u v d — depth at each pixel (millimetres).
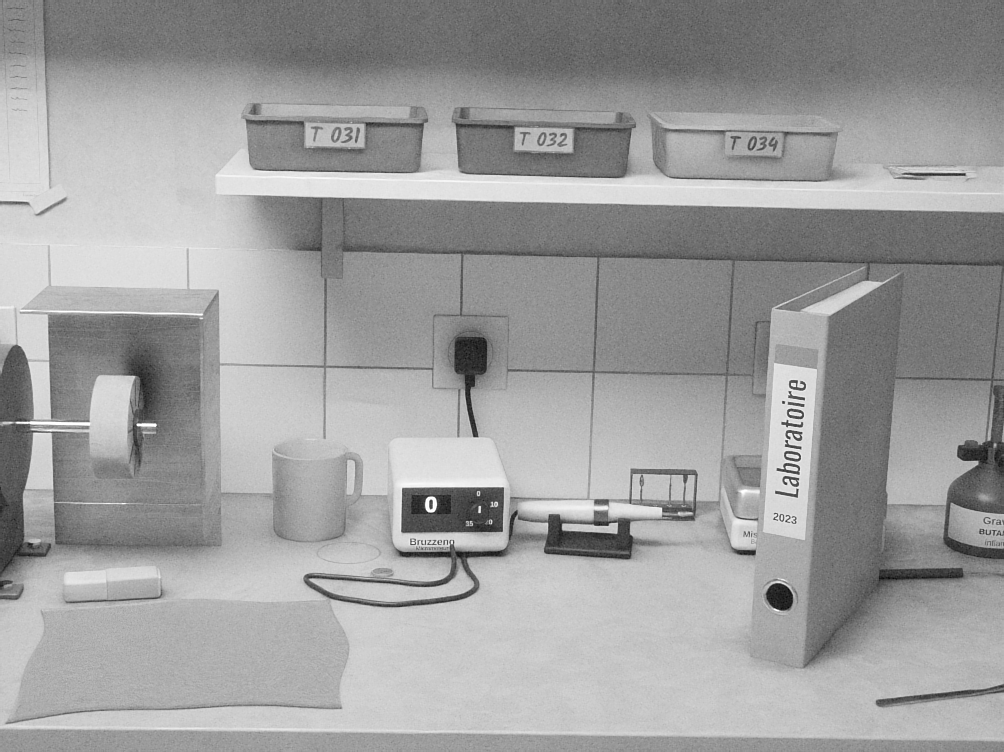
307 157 1760
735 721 1475
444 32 1919
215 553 1834
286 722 1449
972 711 1509
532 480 2036
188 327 1798
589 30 1924
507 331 1988
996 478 1887
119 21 1906
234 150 1943
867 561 1749
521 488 2037
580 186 1741
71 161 1940
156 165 1944
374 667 1562
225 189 1731
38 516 1933
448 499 1817
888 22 1932
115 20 1906
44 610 1666
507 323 1986
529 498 2041
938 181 1829
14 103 1919
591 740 1448
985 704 1523
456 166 1841
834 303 1625
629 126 1762
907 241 1991
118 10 1903
